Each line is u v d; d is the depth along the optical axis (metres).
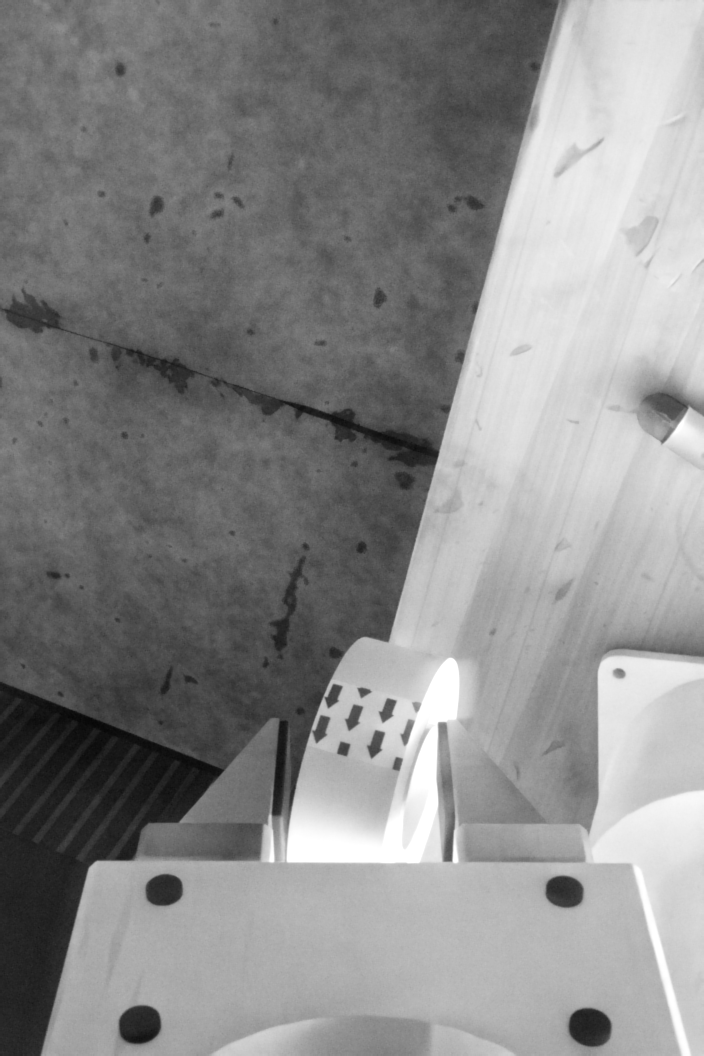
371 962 0.215
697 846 0.473
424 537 0.545
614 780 0.517
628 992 0.209
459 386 0.511
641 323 0.477
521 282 0.484
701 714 0.505
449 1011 0.206
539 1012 0.206
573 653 0.547
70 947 0.220
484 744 0.582
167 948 0.218
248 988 0.211
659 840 0.481
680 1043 0.200
